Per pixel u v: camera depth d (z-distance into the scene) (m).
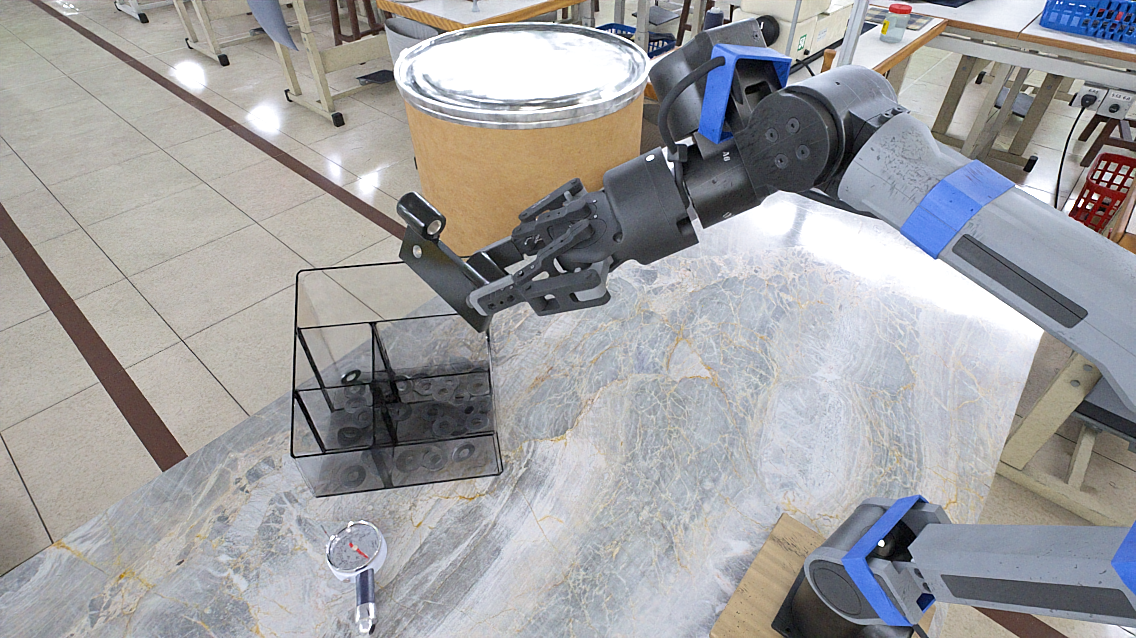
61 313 2.067
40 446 1.655
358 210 2.567
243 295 2.141
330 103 3.142
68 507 1.517
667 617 0.579
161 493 0.679
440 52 1.403
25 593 0.595
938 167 0.306
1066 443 1.670
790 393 0.792
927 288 0.956
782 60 0.370
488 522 0.653
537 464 0.709
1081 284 0.265
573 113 1.170
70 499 1.534
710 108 0.377
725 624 0.562
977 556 0.377
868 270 0.991
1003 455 1.538
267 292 2.154
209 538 0.639
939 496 0.678
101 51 4.061
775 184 0.356
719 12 1.812
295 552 0.627
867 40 1.946
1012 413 0.767
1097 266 0.267
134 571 0.612
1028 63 2.044
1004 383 0.805
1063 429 1.705
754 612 0.570
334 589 0.599
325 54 3.029
